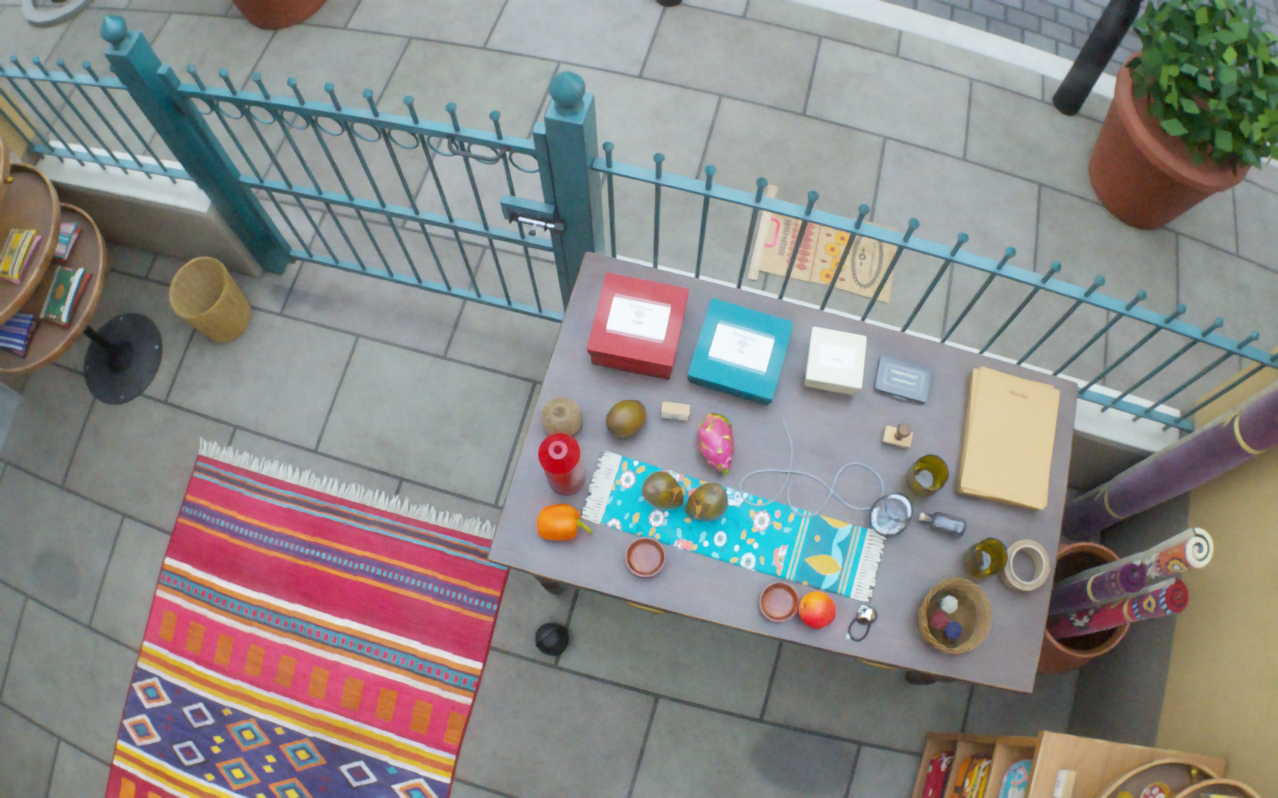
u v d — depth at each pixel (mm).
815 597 1739
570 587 2596
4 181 1790
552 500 1875
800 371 1962
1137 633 2186
